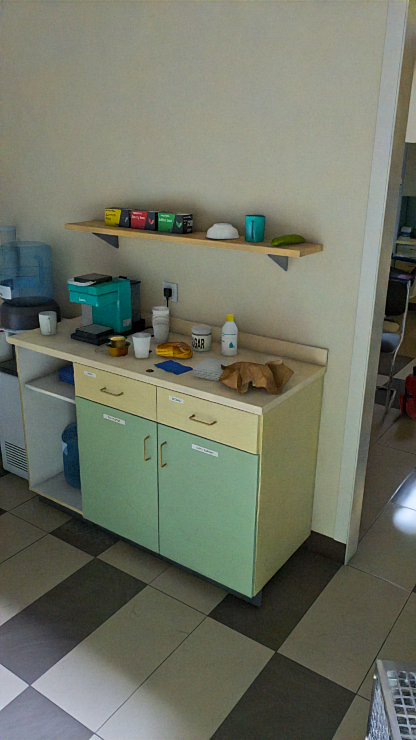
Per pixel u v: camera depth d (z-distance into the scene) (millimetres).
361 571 2607
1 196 3289
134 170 2717
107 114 2718
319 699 1997
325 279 2329
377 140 2072
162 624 2297
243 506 2197
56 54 2792
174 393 2240
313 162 2229
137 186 2732
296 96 2199
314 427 2474
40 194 3110
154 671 2093
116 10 2540
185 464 2309
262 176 2363
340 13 2036
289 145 2265
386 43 1974
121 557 2668
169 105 2518
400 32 1942
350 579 2557
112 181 2809
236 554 2285
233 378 2135
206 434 2205
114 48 2598
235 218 2485
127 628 2275
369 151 2103
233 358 2488
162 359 2462
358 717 1937
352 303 2293
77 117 2824
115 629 2270
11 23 2900
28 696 1991
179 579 2538
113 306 2671
